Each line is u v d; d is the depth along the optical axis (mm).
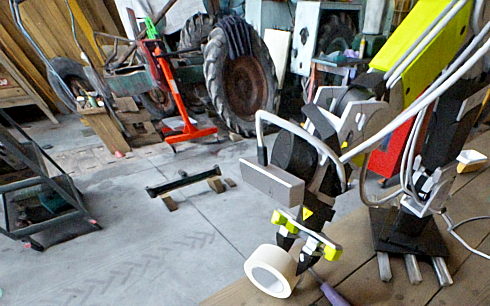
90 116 2323
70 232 1778
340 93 240
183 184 1971
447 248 529
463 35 197
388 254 511
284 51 2813
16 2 2082
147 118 2665
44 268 1541
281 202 209
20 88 2843
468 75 243
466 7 180
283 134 229
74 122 3268
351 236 547
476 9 183
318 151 244
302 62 2660
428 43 181
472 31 200
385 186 2361
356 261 494
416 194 410
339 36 2636
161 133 2908
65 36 3090
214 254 1669
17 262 1568
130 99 2449
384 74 198
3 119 3192
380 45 2510
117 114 2502
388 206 632
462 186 716
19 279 1477
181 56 2521
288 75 3233
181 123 2842
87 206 1999
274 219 361
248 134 2983
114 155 2642
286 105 4081
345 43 2753
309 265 347
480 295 445
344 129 213
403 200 470
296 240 1791
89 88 2995
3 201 1676
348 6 2455
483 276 477
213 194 2176
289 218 328
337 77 3081
